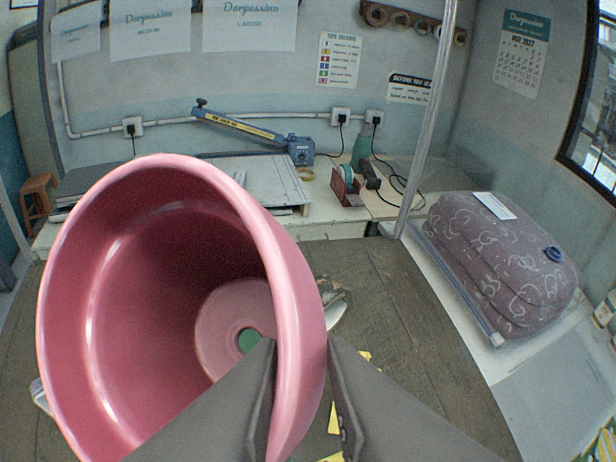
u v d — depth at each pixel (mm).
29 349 406
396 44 1183
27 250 551
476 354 634
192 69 1080
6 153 1553
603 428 367
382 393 54
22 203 1759
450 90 1385
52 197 894
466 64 1293
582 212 809
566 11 573
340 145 1478
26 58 1337
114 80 1001
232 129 1175
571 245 876
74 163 1162
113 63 952
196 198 132
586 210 788
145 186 123
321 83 1251
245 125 1165
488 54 1126
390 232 774
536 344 645
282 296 76
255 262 180
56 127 1022
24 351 398
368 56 1204
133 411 126
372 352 515
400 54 1219
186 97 1150
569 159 861
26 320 454
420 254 923
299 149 1265
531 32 818
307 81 1233
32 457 243
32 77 1470
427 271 863
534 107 956
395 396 52
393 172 1355
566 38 649
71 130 1061
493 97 1183
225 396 54
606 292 692
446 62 494
